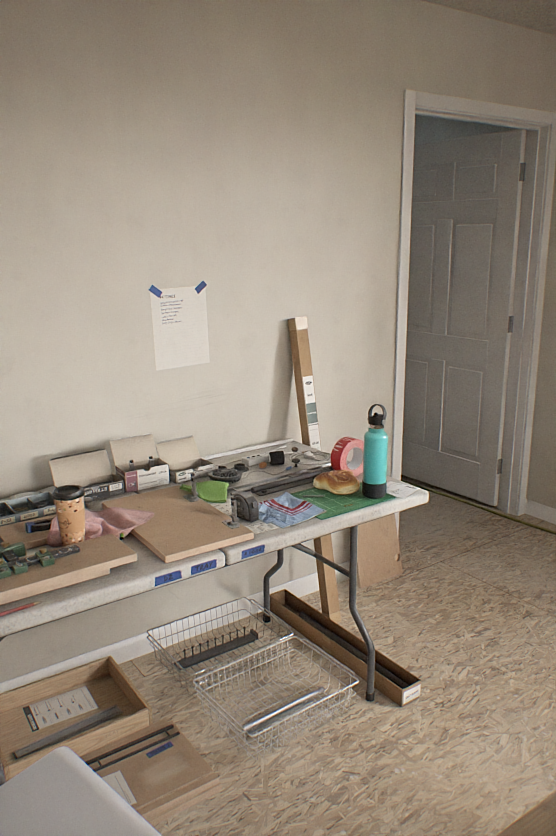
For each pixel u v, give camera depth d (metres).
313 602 3.013
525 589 3.106
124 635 2.592
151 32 2.192
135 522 1.935
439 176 3.926
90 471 2.249
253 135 2.475
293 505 2.090
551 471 3.784
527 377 3.718
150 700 2.383
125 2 2.127
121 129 2.201
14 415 2.191
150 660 2.609
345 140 2.711
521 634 2.757
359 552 3.116
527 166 3.523
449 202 3.890
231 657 2.624
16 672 2.373
